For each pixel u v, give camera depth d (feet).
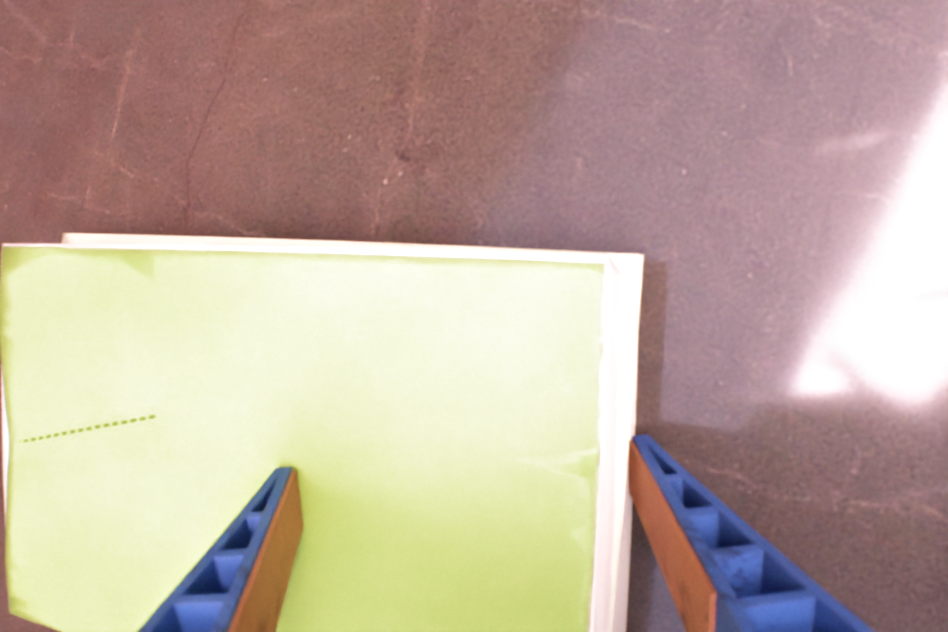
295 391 0.646
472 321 0.592
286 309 0.647
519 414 0.581
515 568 0.580
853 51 0.606
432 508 0.605
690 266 0.662
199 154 0.830
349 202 0.770
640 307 0.678
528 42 0.700
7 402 0.764
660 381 0.675
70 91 0.893
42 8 0.907
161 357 0.693
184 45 0.831
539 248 0.706
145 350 0.700
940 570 0.600
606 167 0.682
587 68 0.683
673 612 0.679
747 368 0.649
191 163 0.834
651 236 0.672
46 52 0.906
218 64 0.817
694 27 0.649
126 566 0.715
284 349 0.648
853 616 0.393
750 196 0.642
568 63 0.689
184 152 0.836
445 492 0.602
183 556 0.691
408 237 0.750
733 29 0.638
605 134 0.681
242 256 0.661
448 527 0.600
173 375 0.689
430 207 0.741
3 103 0.936
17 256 0.757
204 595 0.470
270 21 0.792
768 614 0.417
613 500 0.614
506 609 0.581
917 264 0.598
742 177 0.643
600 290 0.558
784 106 0.628
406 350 0.611
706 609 0.445
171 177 0.844
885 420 0.612
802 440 0.636
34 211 0.921
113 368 0.713
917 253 0.598
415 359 0.608
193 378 0.682
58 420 0.741
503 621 0.581
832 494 0.629
